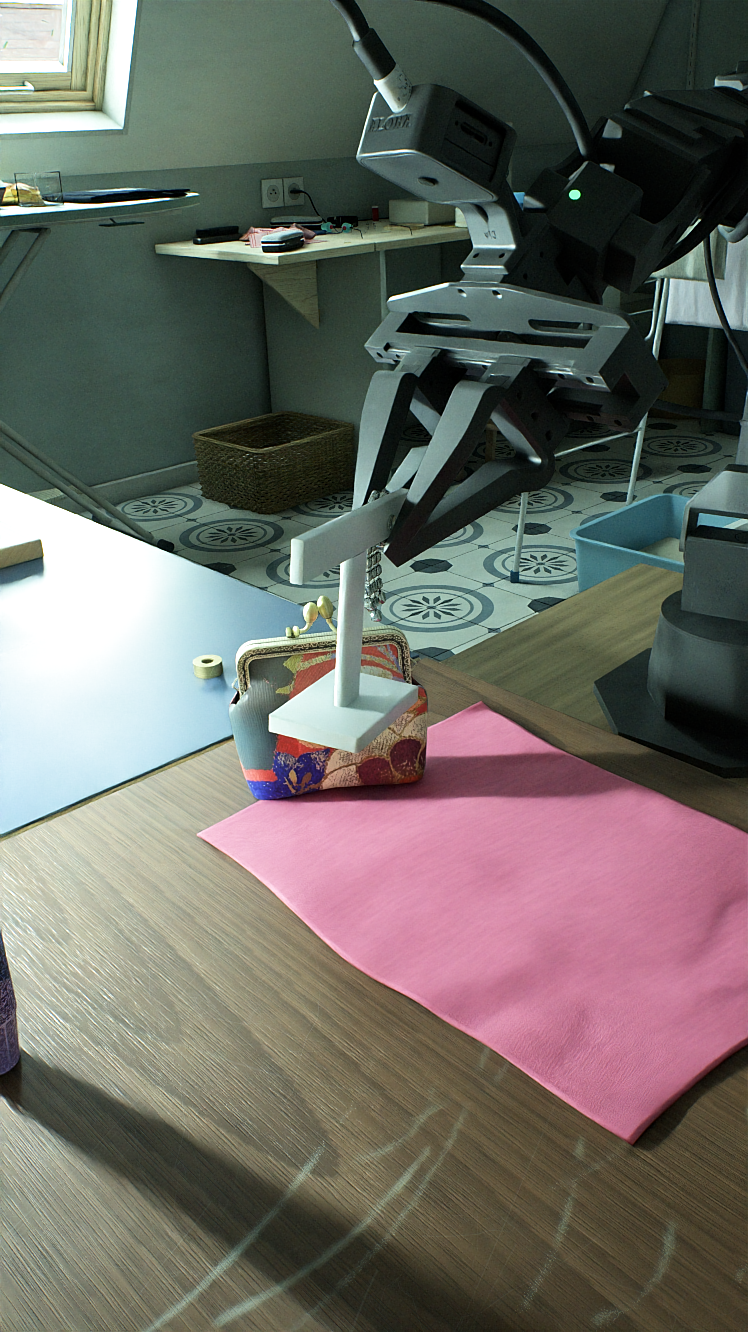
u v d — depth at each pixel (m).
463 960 0.469
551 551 3.119
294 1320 0.332
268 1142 0.390
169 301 3.584
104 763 0.626
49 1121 0.402
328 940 0.482
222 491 3.673
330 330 3.601
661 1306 0.332
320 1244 0.354
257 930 0.492
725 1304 0.332
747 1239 0.350
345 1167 0.380
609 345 0.436
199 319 3.675
